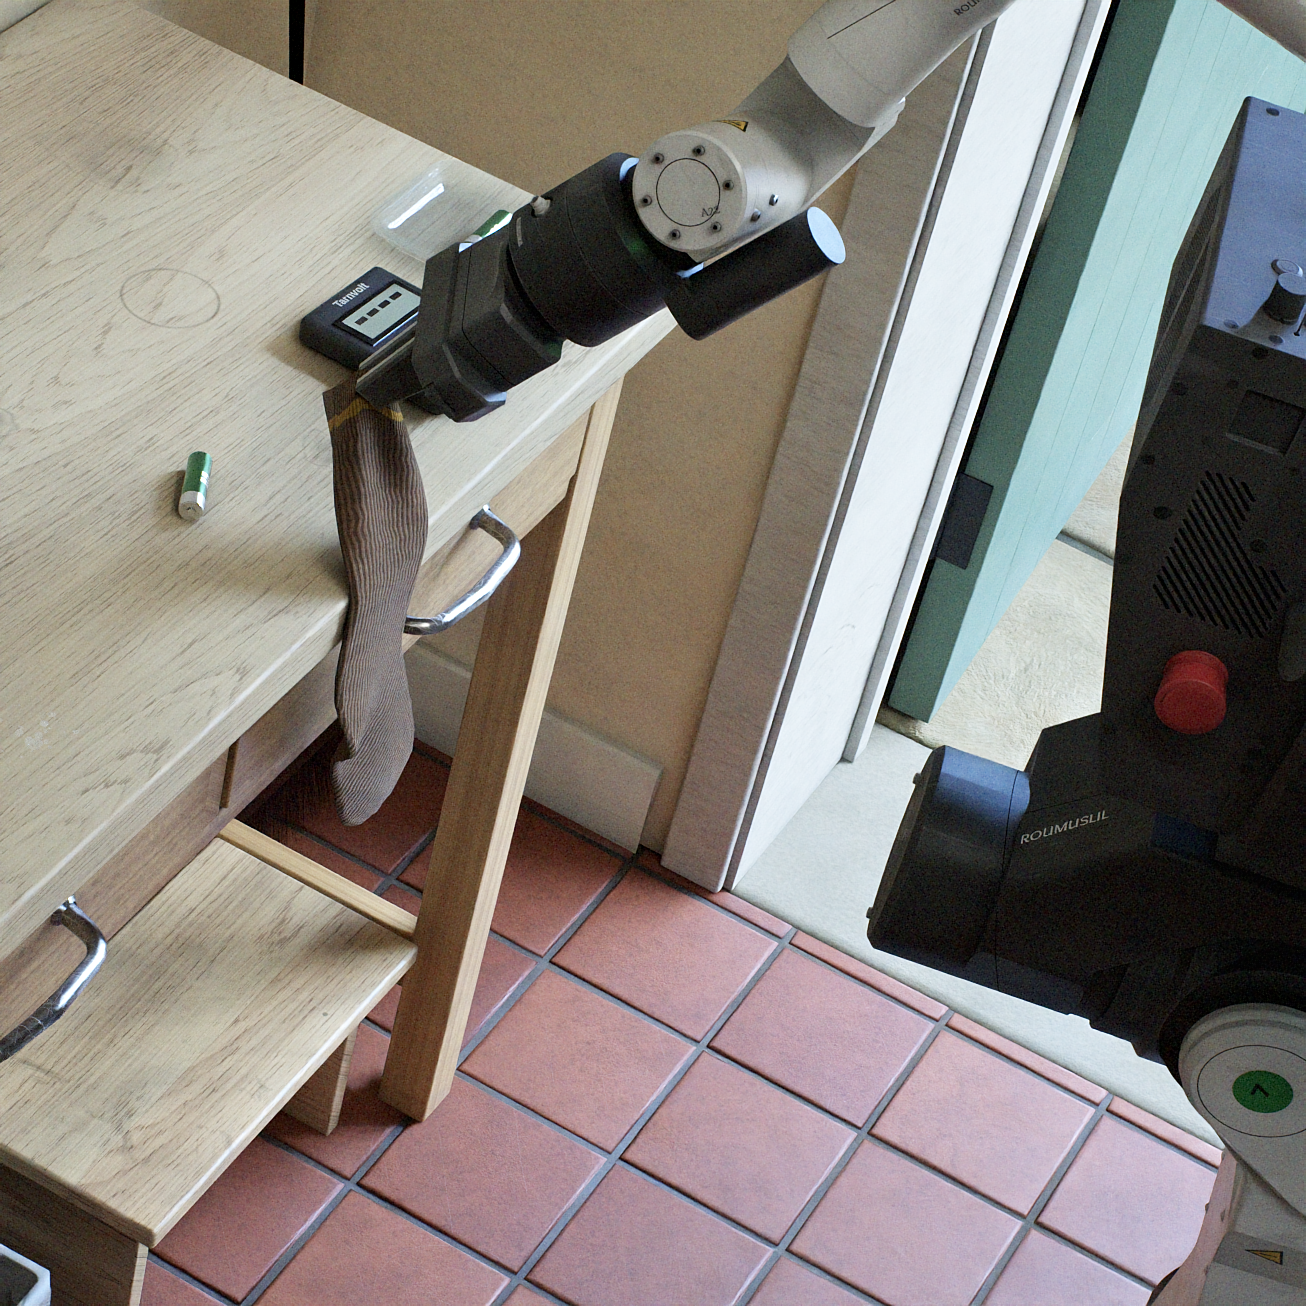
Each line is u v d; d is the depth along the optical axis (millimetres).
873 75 1858
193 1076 2641
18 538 2066
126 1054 2644
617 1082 3002
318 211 2365
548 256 1941
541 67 2813
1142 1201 3014
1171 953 1799
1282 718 1627
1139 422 1603
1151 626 1611
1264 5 1767
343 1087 2872
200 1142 2596
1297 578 1576
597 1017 3054
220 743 2005
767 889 3209
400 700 2229
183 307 2259
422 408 2229
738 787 3104
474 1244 2843
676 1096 3001
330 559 2105
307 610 2067
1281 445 1538
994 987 1842
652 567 3036
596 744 3162
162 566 2072
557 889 3157
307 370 2235
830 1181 2968
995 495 3222
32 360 2190
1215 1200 1995
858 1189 2964
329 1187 2858
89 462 2129
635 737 3152
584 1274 2842
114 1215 2537
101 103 2409
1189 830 1754
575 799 3208
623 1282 2843
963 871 1802
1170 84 3035
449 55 2851
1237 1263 1917
